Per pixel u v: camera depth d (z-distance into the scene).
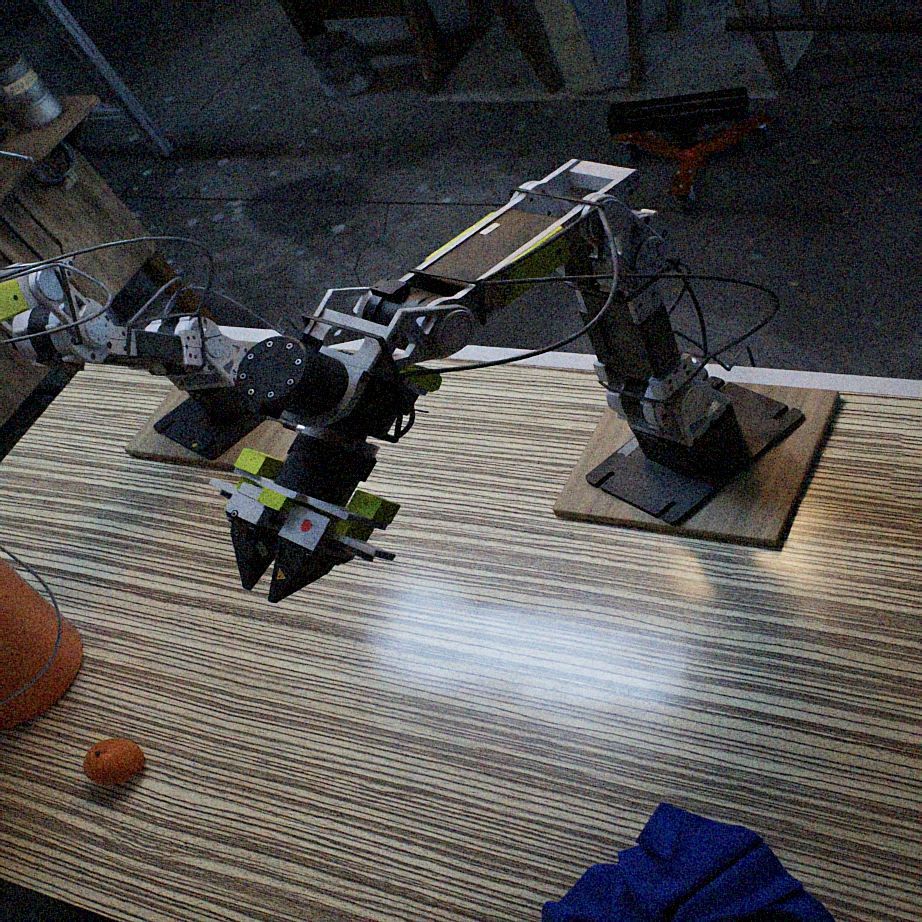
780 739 1.167
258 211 3.438
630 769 1.191
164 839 1.287
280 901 1.204
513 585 1.376
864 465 1.348
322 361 0.903
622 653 1.278
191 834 1.282
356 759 1.285
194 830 1.284
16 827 1.351
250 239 3.358
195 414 1.690
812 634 1.231
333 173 3.457
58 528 1.654
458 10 3.873
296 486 0.954
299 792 1.279
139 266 2.889
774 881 1.077
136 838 1.298
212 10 4.386
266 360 0.902
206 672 1.419
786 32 3.280
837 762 1.137
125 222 2.830
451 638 1.352
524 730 1.252
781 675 1.211
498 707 1.278
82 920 2.122
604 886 1.105
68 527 1.650
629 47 3.166
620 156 3.129
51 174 2.563
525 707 1.269
